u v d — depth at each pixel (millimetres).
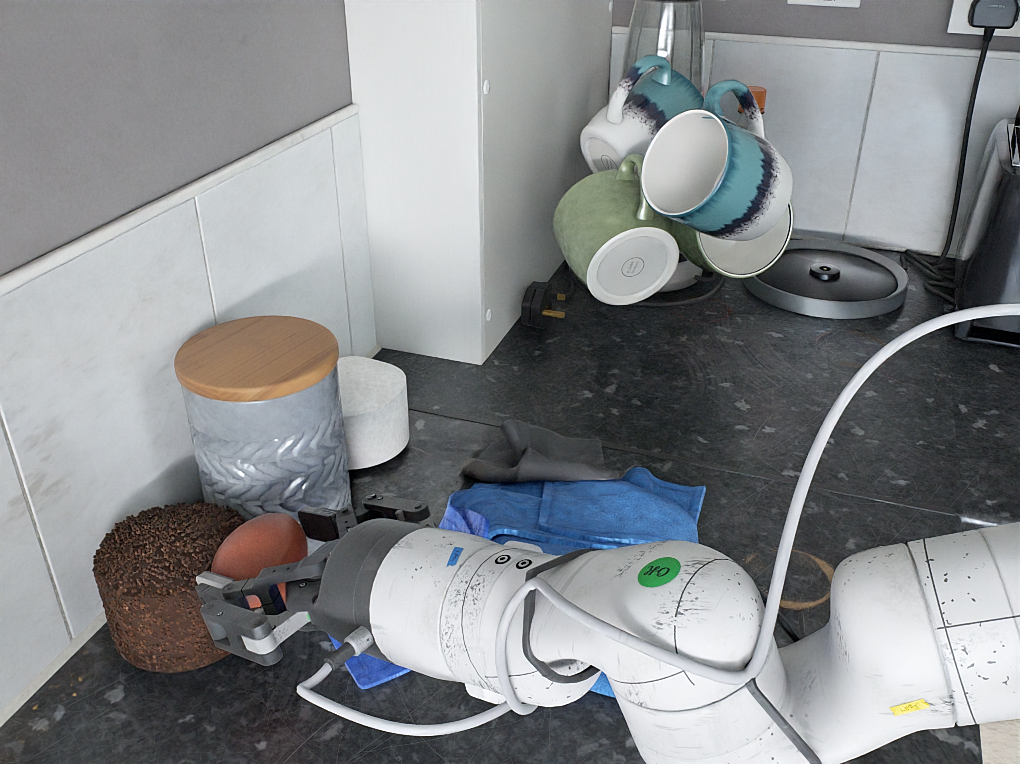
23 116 550
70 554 639
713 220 826
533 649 401
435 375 988
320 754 581
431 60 862
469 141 888
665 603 358
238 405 650
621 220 875
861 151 1244
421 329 1010
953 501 805
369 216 964
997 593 333
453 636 443
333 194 891
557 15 1047
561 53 1085
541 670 404
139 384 676
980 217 1020
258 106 767
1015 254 981
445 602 449
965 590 338
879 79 1195
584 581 401
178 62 668
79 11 576
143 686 627
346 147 899
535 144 1052
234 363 673
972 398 952
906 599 344
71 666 642
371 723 436
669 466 848
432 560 469
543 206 1122
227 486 689
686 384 974
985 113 1174
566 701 436
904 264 1233
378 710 611
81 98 589
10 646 601
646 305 1129
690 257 973
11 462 576
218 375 658
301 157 827
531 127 1028
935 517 786
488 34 864
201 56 690
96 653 652
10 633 599
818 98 1230
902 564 355
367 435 814
